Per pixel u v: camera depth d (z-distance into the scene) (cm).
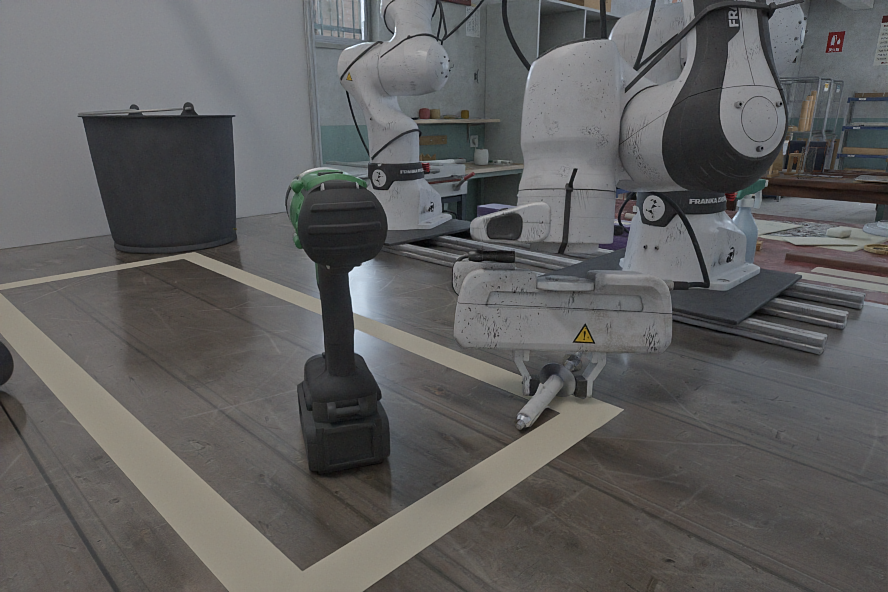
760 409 54.4
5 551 36.9
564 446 48.4
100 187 115.6
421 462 46.3
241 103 151.4
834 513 40.2
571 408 54.6
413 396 57.1
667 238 83.0
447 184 324.0
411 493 42.5
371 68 118.9
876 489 42.8
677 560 36.0
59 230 127.9
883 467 45.4
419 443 48.9
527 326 53.3
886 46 873.6
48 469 45.5
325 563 35.8
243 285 94.7
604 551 36.8
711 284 82.3
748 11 44.1
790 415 53.3
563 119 48.7
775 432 50.5
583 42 48.5
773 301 79.4
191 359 65.9
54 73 121.5
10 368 57.9
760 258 150.1
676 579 34.5
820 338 66.2
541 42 458.6
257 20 150.0
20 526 39.2
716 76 43.1
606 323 53.1
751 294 80.3
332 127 347.7
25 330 75.0
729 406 55.0
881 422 52.1
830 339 71.3
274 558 36.2
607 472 44.9
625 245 154.0
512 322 53.3
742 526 39.0
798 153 336.3
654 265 84.5
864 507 40.8
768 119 43.3
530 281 52.7
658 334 53.1
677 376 61.3
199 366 64.1
